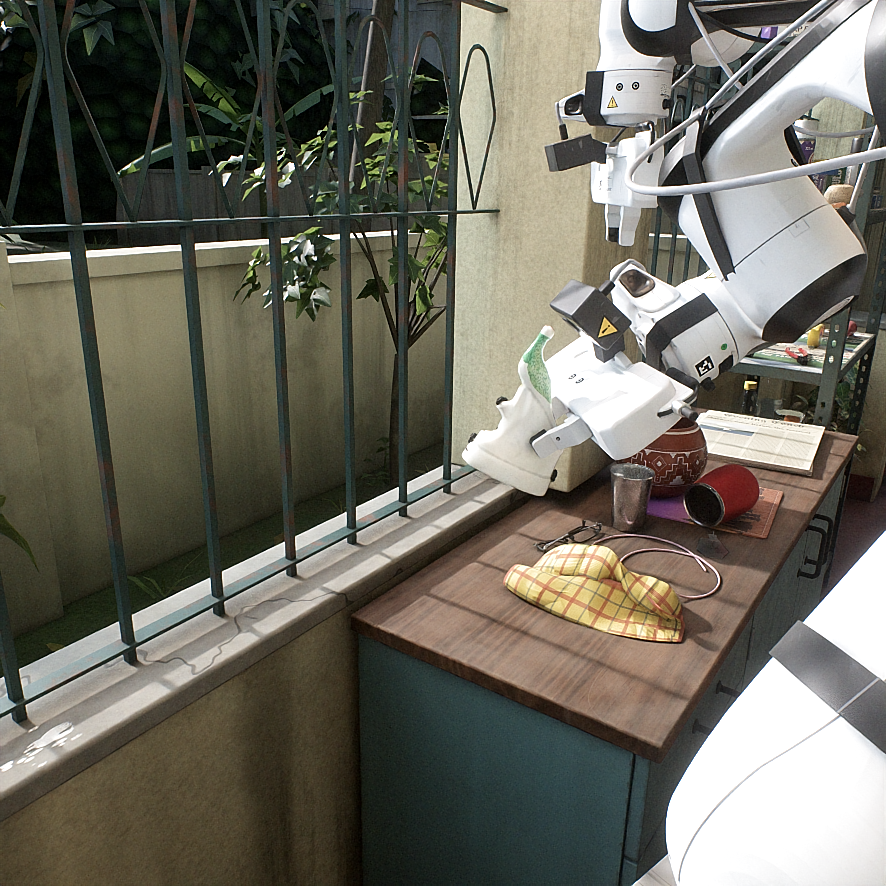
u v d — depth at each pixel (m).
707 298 0.664
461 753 1.006
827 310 0.582
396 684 1.045
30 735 0.756
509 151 1.264
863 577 0.282
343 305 1.051
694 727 0.989
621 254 1.349
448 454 1.333
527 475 0.693
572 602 1.047
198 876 0.926
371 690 1.078
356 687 1.121
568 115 0.948
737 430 1.804
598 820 0.902
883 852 0.229
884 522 3.180
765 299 0.589
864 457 3.350
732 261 0.597
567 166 0.911
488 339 1.378
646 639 0.994
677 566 1.190
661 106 0.892
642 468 1.321
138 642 0.865
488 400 1.411
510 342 1.354
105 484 0.801
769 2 0.705
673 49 0.770
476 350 1.399
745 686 1.272
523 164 1.255
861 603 0.275
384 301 2.770
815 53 0.462
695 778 0.275
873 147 0.602
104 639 0.913
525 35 1.200
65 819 0.757
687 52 0.768
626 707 0.868
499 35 1.224
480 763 0.991
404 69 1.049
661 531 1.308
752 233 0.580
